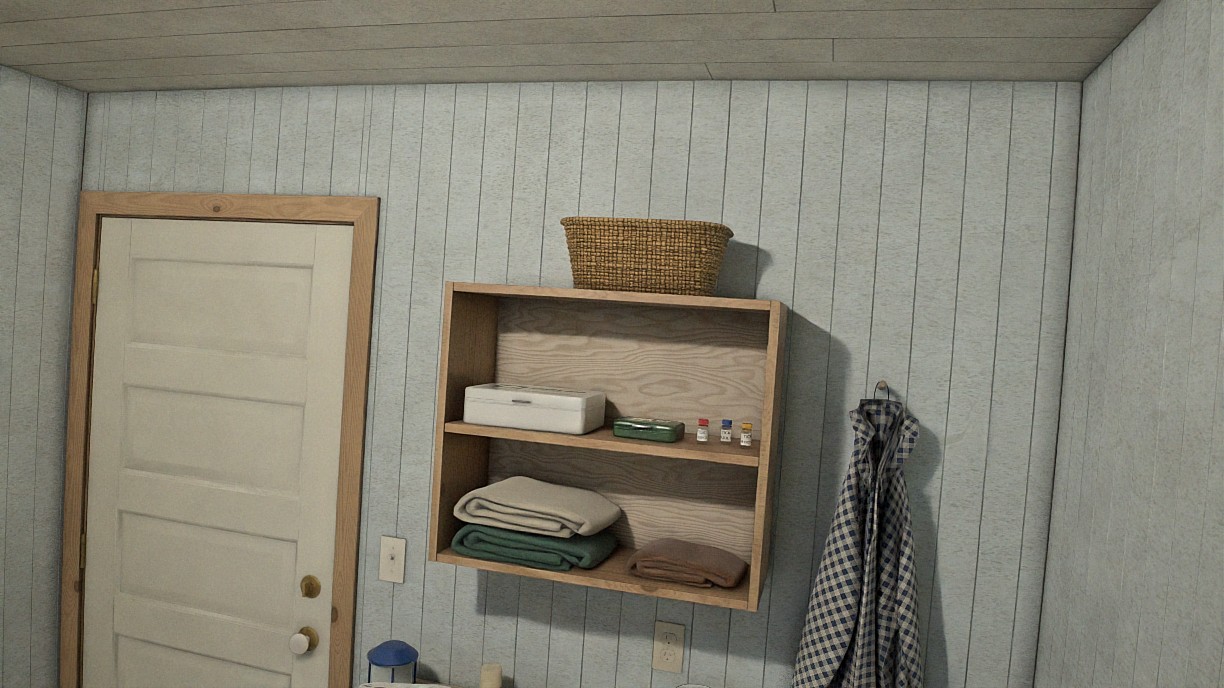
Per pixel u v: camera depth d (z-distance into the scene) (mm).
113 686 2290
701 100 1842
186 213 2193
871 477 1613
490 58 1782
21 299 2154
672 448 1597
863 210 1752
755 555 1554
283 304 2132
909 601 1608
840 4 1355
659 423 1676
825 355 1774
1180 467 1060
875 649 1643
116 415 2276
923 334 1721
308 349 2110
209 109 2191
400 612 2042
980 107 1690
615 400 1885
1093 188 1528
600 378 1894
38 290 2202
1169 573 1066
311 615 2110
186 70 2014
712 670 1839
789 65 1690
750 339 1805
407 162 2034
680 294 1647
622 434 1684
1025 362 1669
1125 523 1239
